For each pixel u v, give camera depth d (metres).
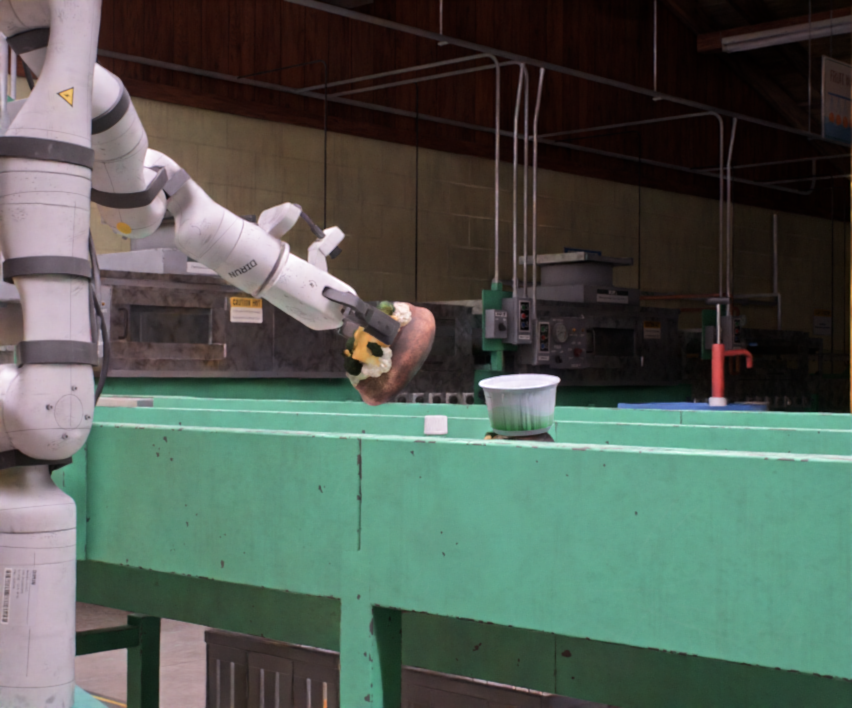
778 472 1.239
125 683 4.622
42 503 1.365
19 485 1.388
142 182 1.597
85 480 1.940
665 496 1.317
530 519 1.424
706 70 11.619
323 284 1.704
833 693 1.583
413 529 1.531
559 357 7.418
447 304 6.986
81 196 1.382
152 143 7.559
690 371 9.709
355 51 8.712
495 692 2.411
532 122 9.968
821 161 13.040
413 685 2.545
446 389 6.986
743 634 1.260
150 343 5.621
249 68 8.099
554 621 1.402
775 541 1.240
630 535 1.343
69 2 1.364
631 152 10.842
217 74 7.836
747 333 9.056
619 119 10.729
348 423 2.108
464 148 9.349
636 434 1.764
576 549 1.385
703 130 11.583
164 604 2.401
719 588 1.277
